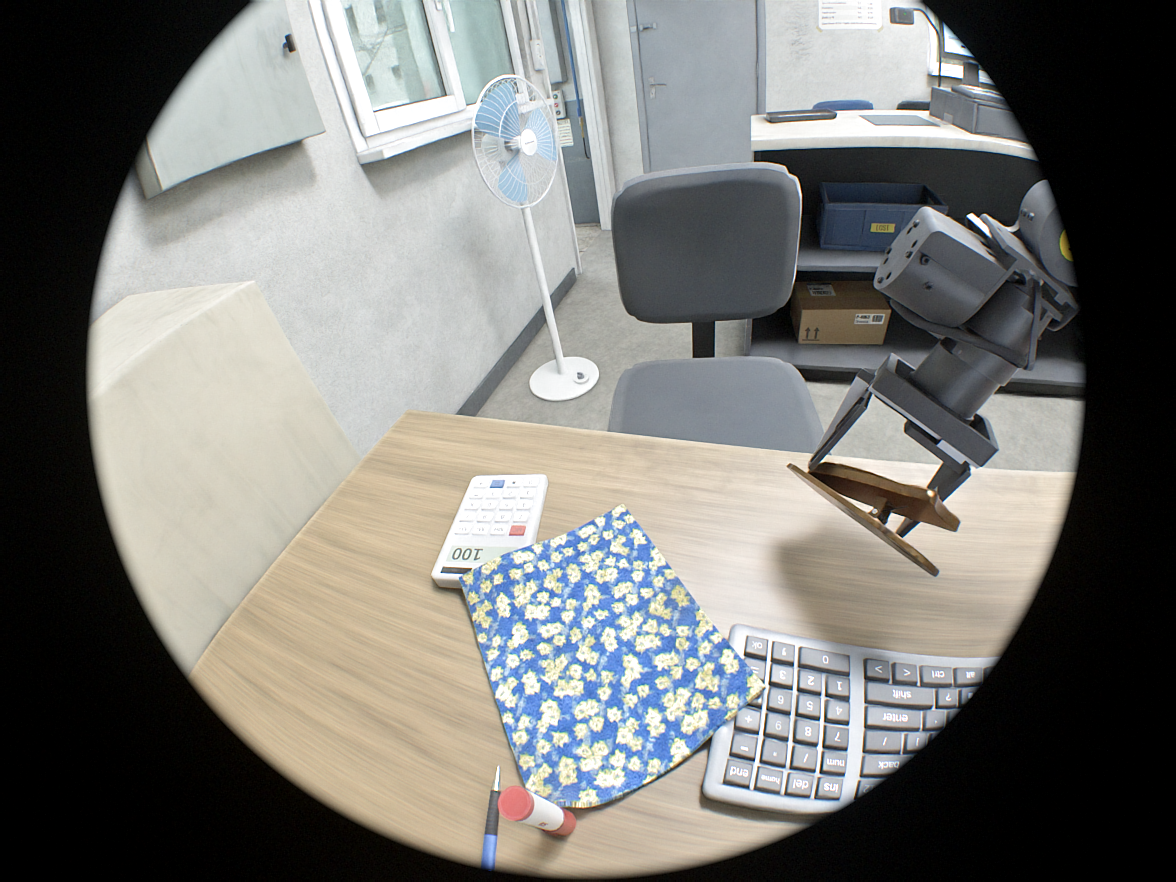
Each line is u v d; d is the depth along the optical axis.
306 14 0.968
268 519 0.549
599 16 2.892
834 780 0.239
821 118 1.415
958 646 0.306
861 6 2.349
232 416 0.500
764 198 0.878
